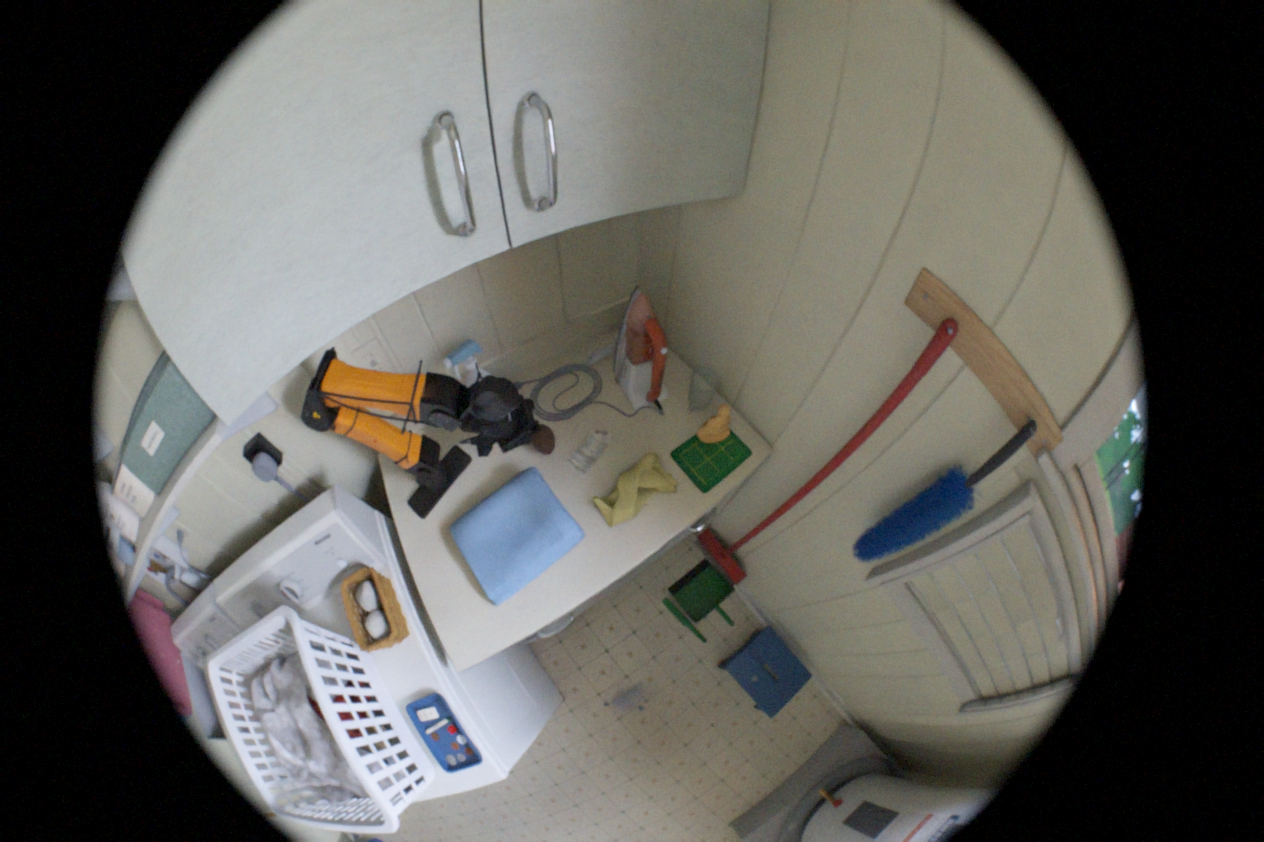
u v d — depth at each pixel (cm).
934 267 28.6
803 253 48.1
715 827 63.9
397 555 65.9
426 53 12.6
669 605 131.6
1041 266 11.4
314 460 62.0
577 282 83.8
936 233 25.6
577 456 77.1
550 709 86.2
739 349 75.1
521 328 83.3
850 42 15.3
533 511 65.1
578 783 84.1
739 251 60.1
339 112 11.9
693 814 71.1
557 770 87.8
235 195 8.7
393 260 26.7
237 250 12.3
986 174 13.0
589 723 103.7
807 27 17.9
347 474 73.0
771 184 45.0
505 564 59.1
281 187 12.6
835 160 32.7
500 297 72.6
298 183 13.8
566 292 84.1
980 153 11.8
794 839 40.6
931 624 44.8
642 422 83.6
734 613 133.2
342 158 15.6
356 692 32.4
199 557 33.8
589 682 115.5
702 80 28.4
